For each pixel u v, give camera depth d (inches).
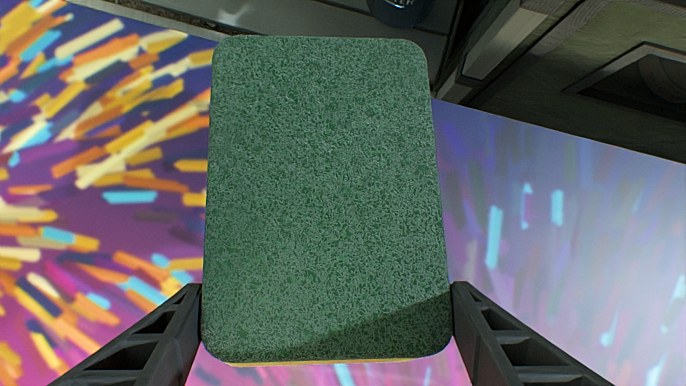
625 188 13.55
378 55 6.51
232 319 5.38
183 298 5.48
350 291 5.57
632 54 17.05
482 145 13.56
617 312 13.41
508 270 13.43
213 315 5.38
